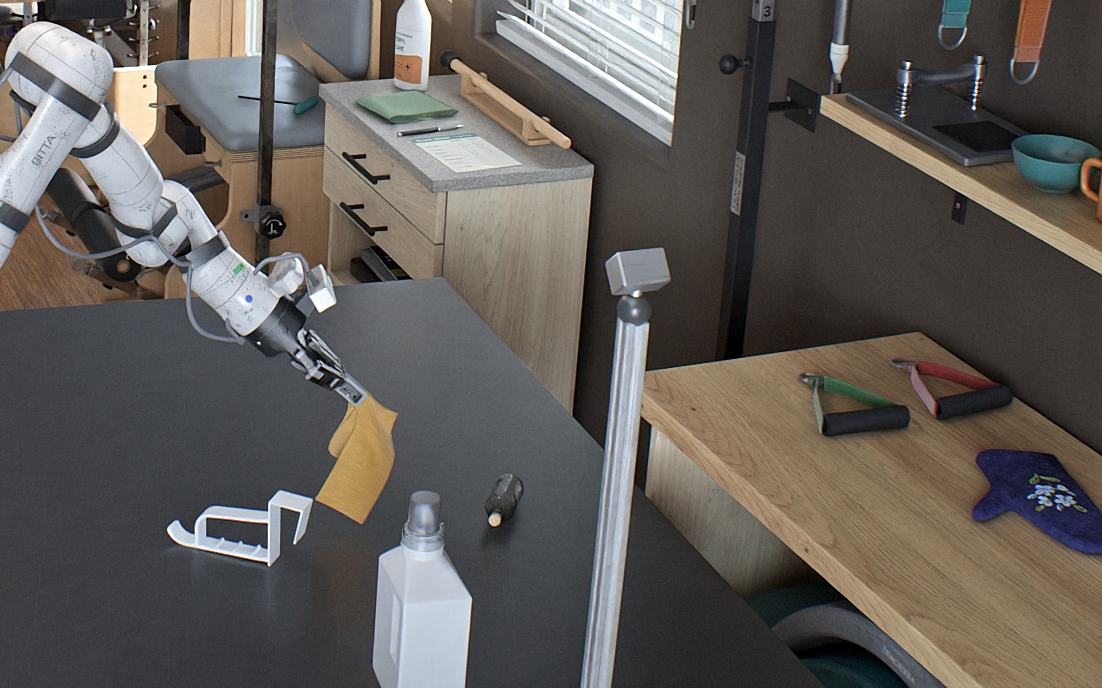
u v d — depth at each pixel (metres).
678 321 4.035
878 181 3.405
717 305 3.898
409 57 4.686
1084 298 2.931
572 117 4.409
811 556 2.660
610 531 1.824
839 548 2.637
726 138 3.845
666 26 4.143
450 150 4.350
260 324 2.762
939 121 3.043
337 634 2.610
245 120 4.913
